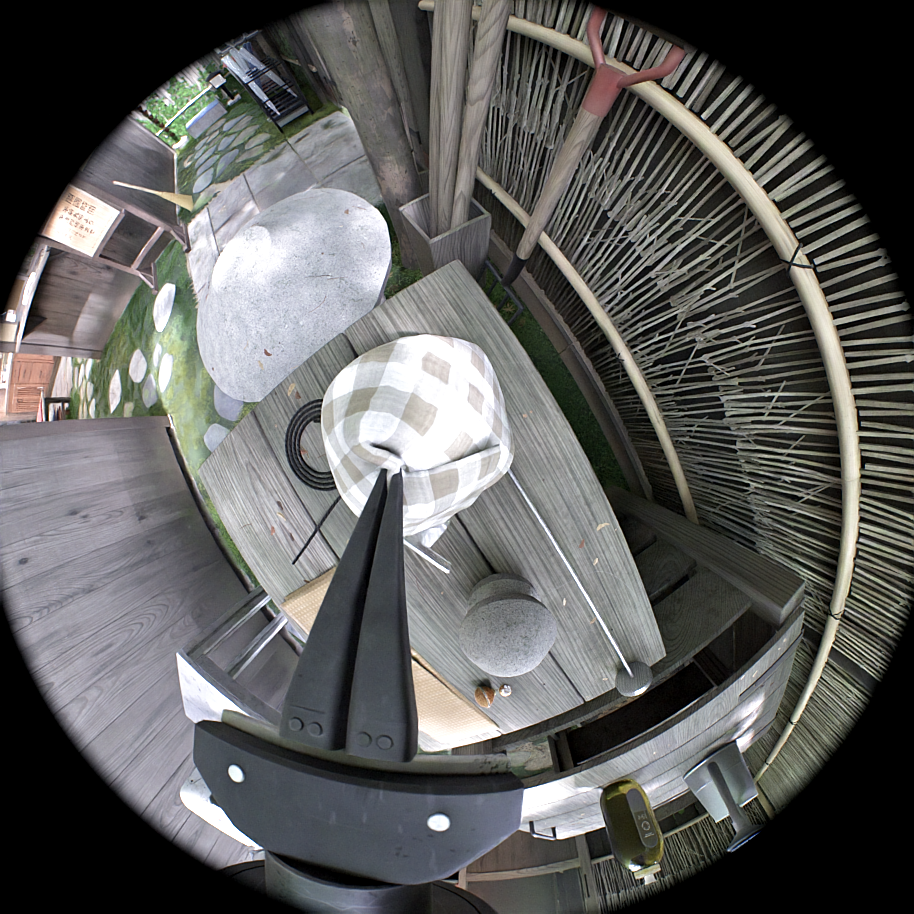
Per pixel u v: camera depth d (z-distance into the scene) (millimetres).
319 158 883
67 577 304
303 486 287
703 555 445
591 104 154
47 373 992
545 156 391
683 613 391
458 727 321
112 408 1119
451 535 284
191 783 158
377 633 83
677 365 511
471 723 318
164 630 604
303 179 906
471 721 317
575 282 628
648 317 511
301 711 58
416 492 160
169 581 743
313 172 900
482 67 149
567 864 457
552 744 676
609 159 281
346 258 321
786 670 212
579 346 907
